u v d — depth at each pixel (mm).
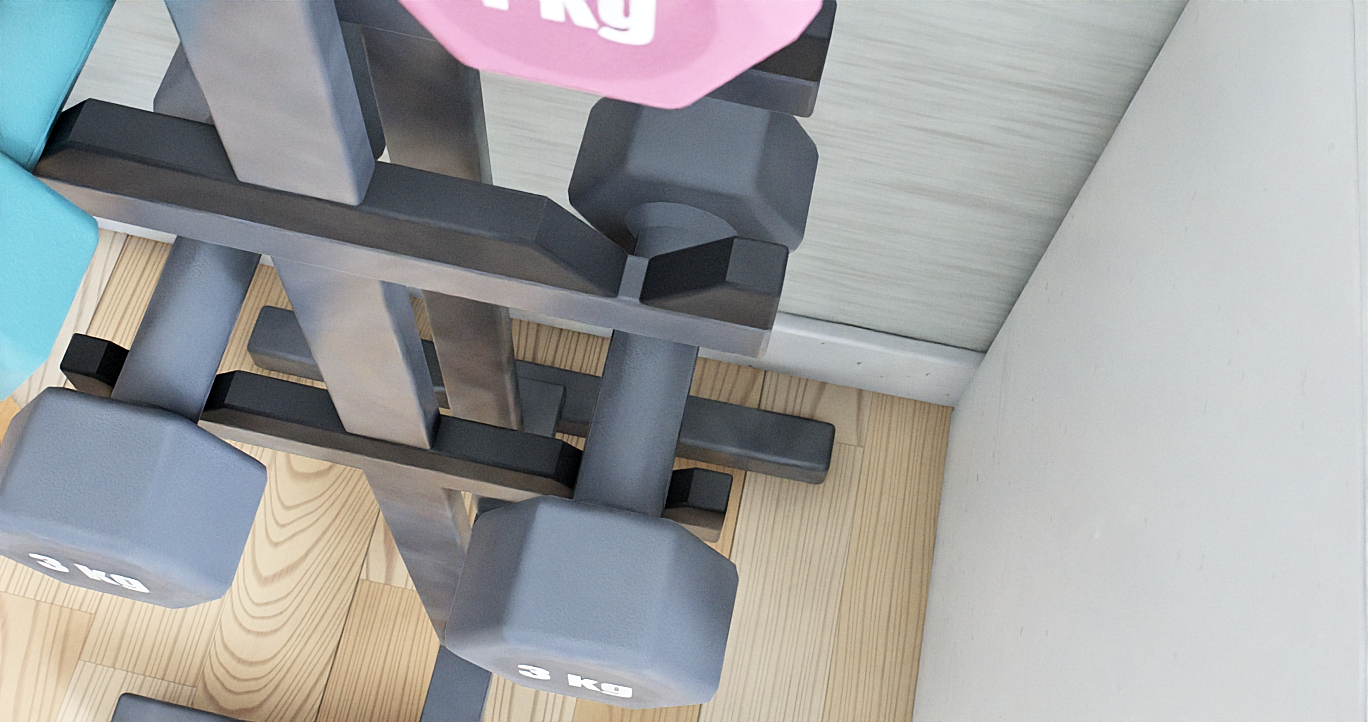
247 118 323
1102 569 520
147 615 820
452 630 466
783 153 552
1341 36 399
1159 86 588
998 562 701
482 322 591
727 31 181
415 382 451
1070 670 532
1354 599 316
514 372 654
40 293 324
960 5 622
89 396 460
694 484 505
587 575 451
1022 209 752
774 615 868
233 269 516
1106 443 553
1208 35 532
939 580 855
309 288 398
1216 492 420
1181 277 502
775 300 355
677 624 455
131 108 356
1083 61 640
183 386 491
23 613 810
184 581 455
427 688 821
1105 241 624
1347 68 390
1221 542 407
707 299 360
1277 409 387
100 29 374
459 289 380
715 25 180
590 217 560
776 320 892
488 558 469
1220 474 420
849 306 877
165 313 500
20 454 446
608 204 549
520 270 363
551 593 447
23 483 441
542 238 354
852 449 927
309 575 844
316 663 820
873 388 942
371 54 436
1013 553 672
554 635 441
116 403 460
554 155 782
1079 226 682
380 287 390
